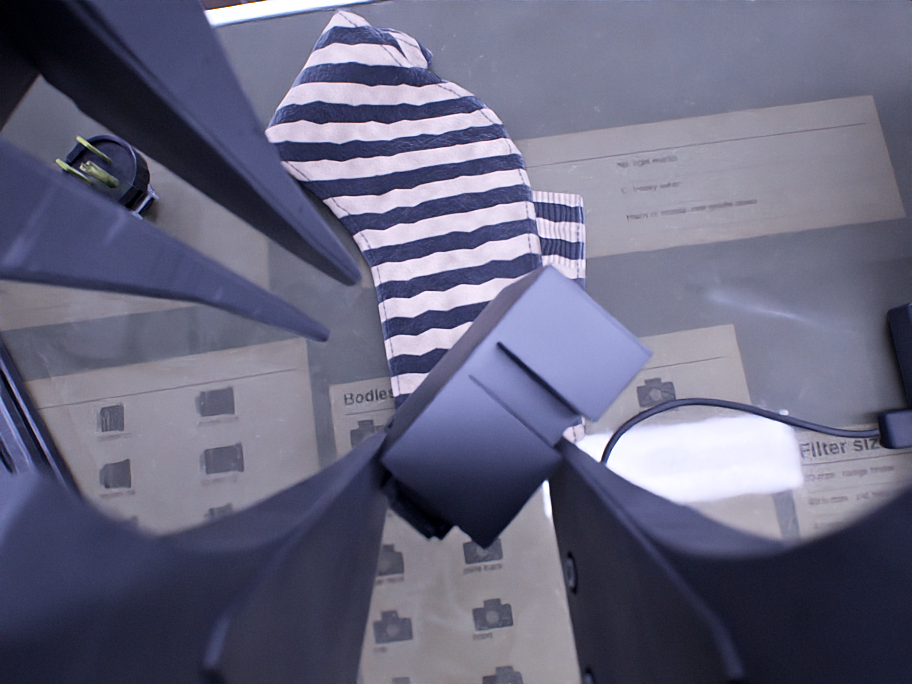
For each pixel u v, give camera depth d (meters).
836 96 0.265
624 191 0.264
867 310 0.248
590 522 0.098
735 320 0.251
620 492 0.091
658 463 0.244
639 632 0.074
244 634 0.057
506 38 0.281
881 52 0.268
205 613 0.051
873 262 0.252
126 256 0.085
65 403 0.265
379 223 0.259
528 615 0.237
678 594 0.060
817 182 0.259
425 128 0.265
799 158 0.262
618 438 0.241
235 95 0.091
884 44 0.268
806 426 0.237
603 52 0.277
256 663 0.061
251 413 0.258
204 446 0.257
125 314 0.270
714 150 0.265
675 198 0.262
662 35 0.276
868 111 0.263
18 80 0.112
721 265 0.256
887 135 0.261
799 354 0.247
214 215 0.276
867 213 0.255
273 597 0.065
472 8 0.285
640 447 0.245
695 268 0.256
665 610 0.064
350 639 0.105
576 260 0.253
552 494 0.134
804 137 0.263
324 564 0.086
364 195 0.261
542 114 0.273
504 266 0.246
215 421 0.259
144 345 0.267
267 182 0.102
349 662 0.104
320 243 0.119
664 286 0.256
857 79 0.266
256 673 0.061
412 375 0.243
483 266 0.248
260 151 0.098
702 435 0.244
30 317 0.273
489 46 0.281
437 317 0.245
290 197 0.108
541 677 0.233
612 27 0.279
